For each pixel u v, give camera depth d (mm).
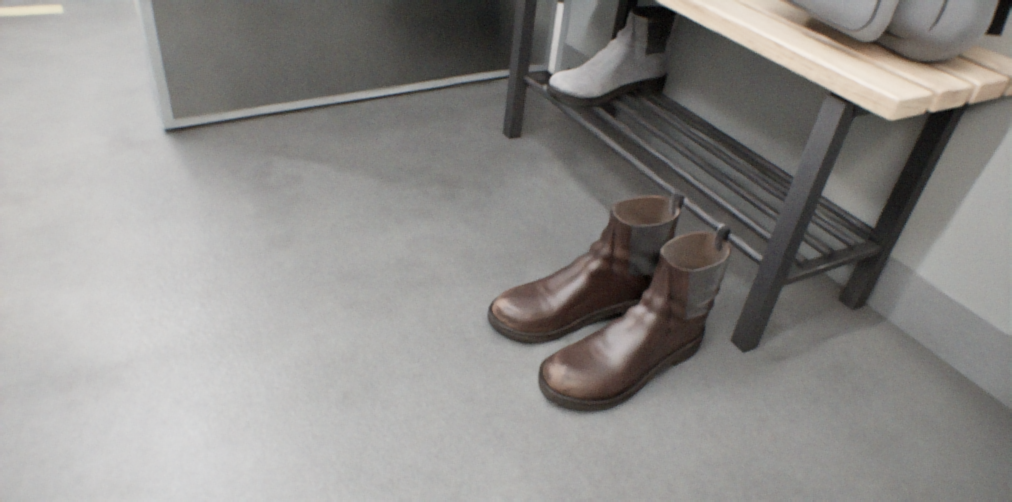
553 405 984
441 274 1187
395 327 1073
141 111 1517
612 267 1083
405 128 1588
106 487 811
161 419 893
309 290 1118
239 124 1519
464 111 1689
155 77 1381
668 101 1505
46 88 1552
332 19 1514
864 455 973
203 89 1443
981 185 1048
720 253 1025
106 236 1170
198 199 1282
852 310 1232
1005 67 933
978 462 986
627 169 1549
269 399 937
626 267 1083
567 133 1657
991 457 996
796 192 958
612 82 1447
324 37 1526
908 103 812
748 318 1087
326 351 1018
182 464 845
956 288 1115
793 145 1317
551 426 953
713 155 1489
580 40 1802
